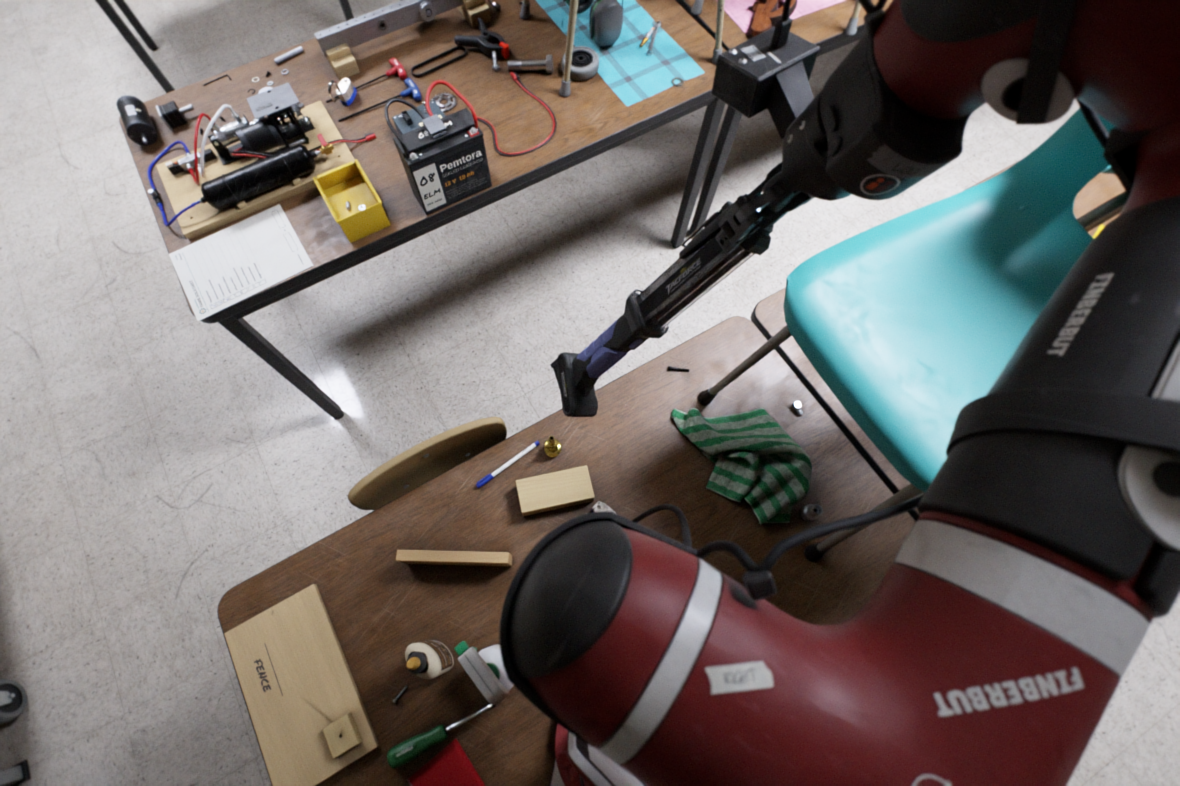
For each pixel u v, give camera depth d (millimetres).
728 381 1000
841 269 726
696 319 2021
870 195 361
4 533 1767
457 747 886
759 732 211
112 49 2610
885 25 310
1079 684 204
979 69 280
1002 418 245
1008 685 207
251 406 1918
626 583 232
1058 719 203
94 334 2034
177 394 1939
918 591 239
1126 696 1550
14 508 1796
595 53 1434
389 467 1011
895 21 301
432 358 1977
